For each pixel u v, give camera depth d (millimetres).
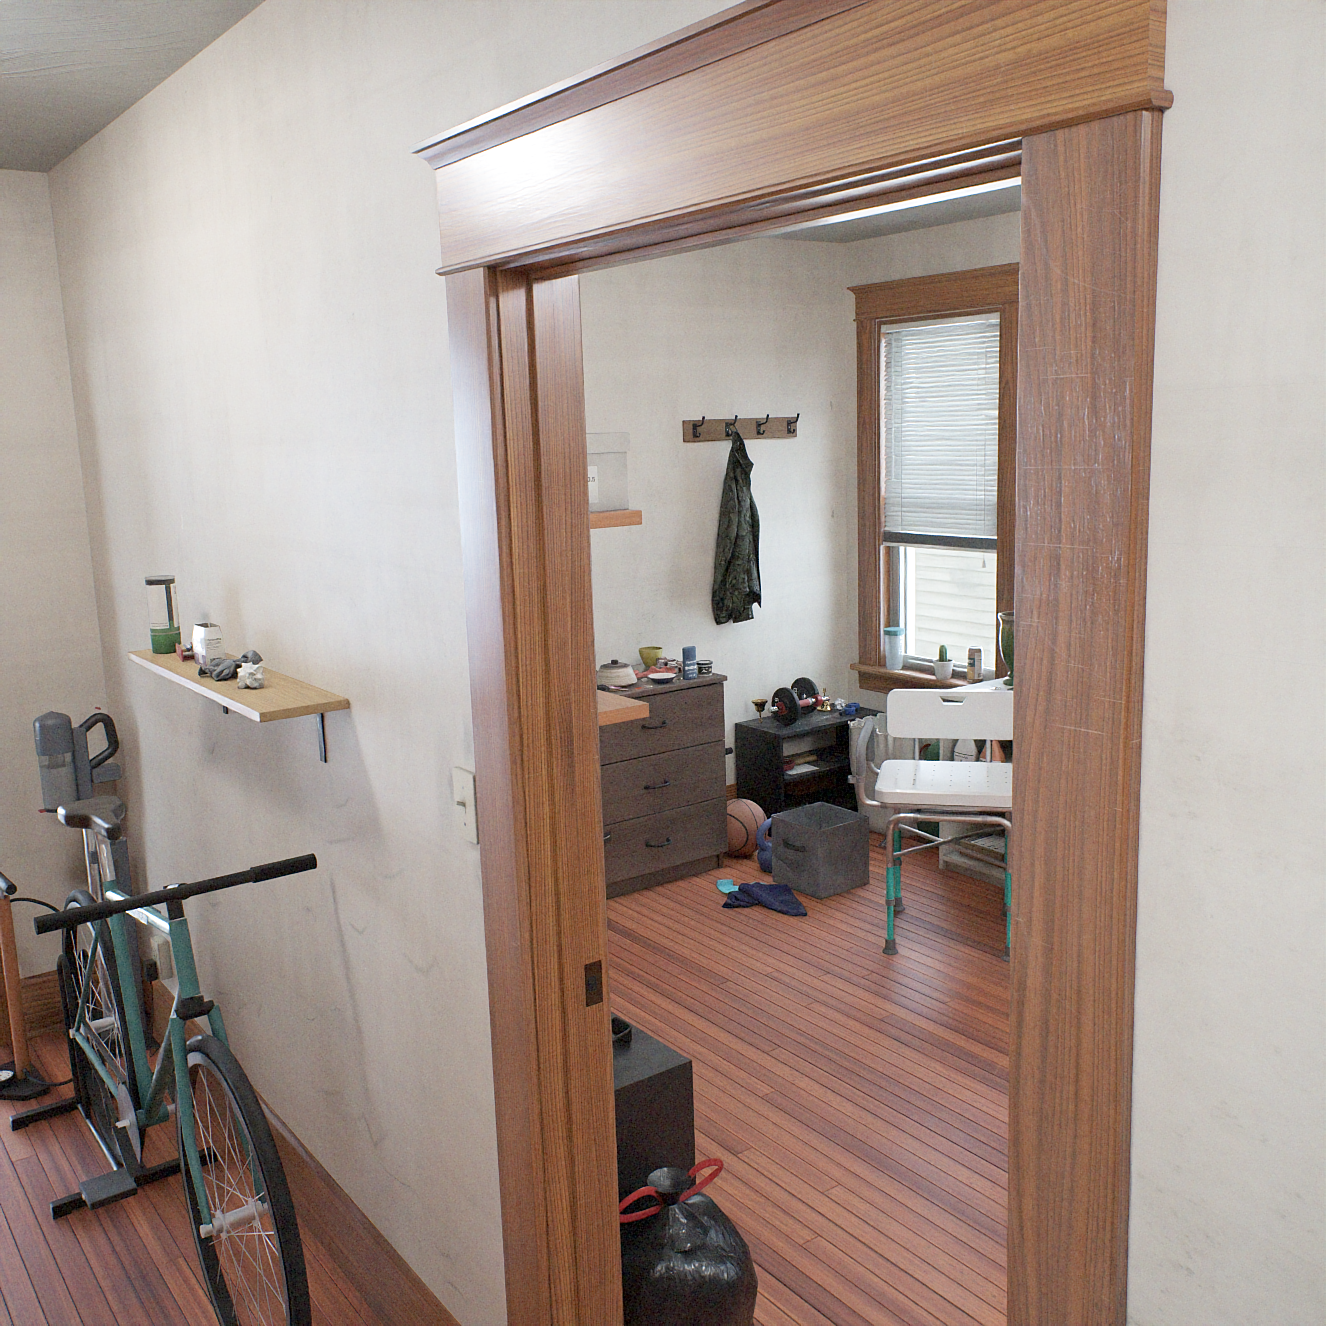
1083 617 1076
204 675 2729
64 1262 2923
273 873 2565
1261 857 997
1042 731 1125
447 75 1845
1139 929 1094
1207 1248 1082
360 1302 2751
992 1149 3238
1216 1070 1053
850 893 4989
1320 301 908
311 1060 2895
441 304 1949
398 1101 2504
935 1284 2747
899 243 5595
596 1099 2081
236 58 2482
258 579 2770
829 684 6137
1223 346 969
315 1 2165
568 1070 2036
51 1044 3971
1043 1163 1188
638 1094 2416
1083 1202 1156
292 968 2921
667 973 4322
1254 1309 1054
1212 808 1025
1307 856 968
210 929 3427
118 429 3522
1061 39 1022
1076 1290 1176
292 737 2726
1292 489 941
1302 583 944
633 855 4992
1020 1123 1204
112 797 3099
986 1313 2655
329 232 2242
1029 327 1082
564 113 1576
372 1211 2699
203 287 2810
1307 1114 995
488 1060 2156
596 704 1994
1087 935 1115
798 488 5876
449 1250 2393
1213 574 999
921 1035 3837
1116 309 1015
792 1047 3789
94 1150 3374
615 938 4629
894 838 4766
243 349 2661
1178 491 1013
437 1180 2397
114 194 3258
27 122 3175
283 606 2668
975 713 4602
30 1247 2981
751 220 1424
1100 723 1076
